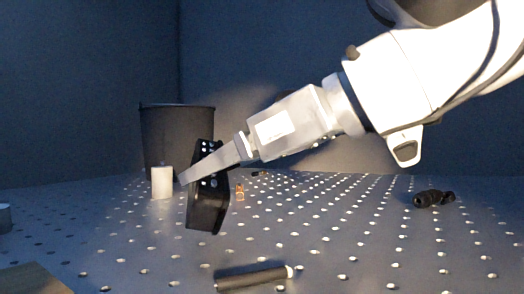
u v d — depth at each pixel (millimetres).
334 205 579
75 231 439
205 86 1604
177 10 1719
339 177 932
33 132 1022
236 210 566
